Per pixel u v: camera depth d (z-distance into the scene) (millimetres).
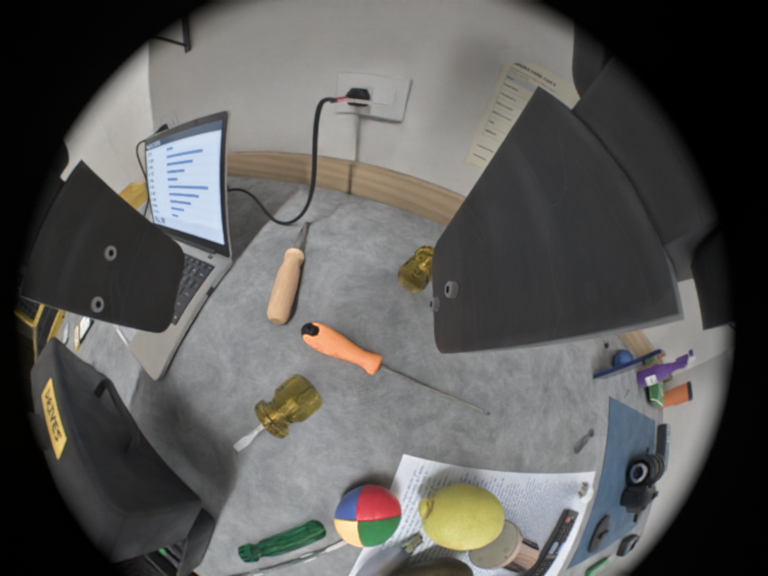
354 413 212
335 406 213
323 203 348
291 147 313
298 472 176
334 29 93
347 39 110
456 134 218
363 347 244
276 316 218
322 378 223
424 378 237
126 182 438
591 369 274
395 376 234
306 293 265
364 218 339
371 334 252
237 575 86
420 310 274
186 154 156
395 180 312
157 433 152
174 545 63
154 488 61
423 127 227
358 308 265
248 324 237
